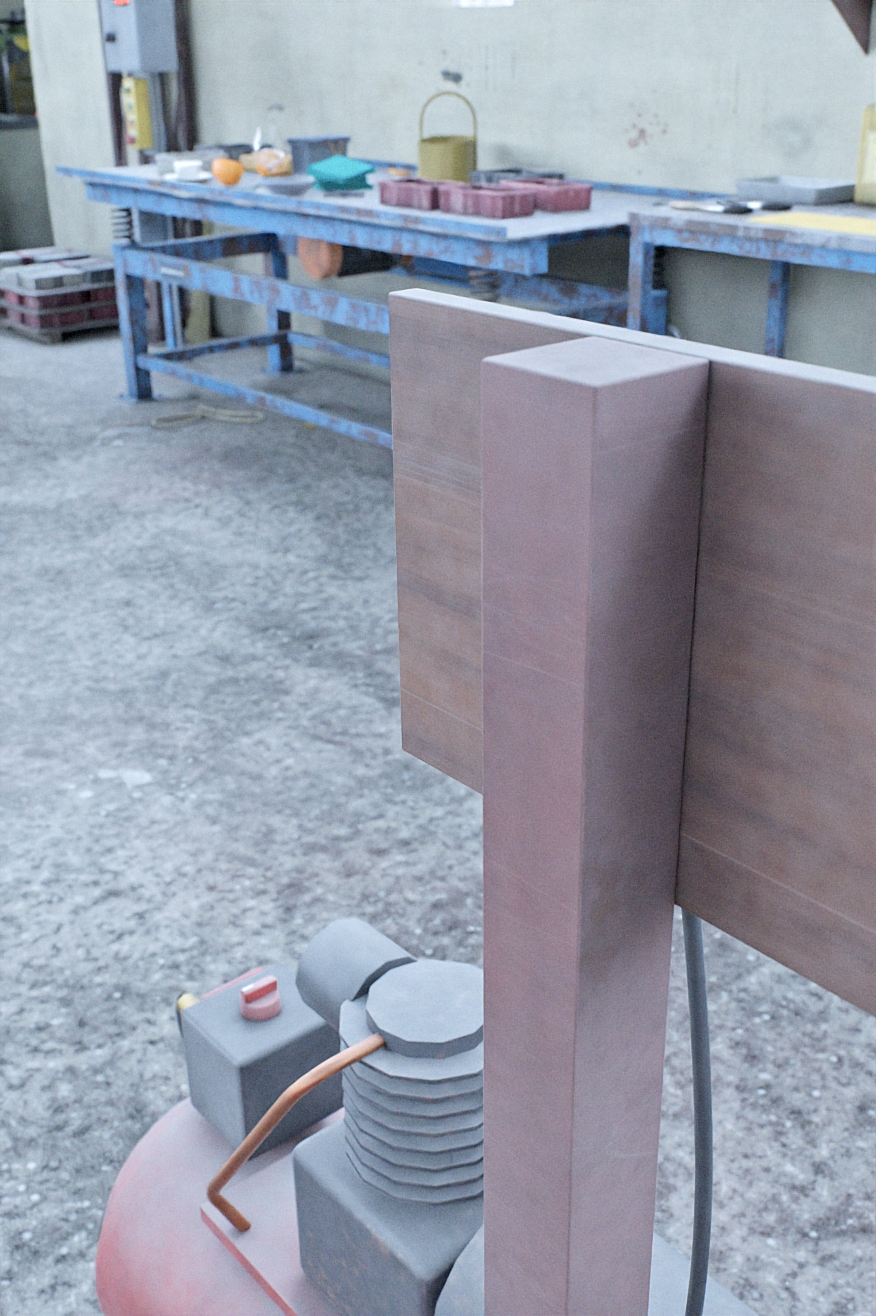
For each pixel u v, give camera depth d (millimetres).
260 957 2117
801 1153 1736
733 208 3316
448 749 478
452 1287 850
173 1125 1180
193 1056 1130
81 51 6574
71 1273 1585
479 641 448
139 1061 1908
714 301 4142
